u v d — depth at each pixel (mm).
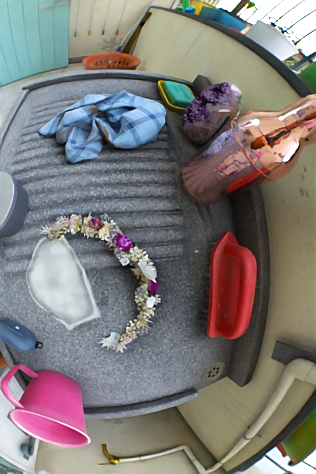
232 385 279
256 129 89
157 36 302
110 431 449
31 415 92
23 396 95
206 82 221
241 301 180
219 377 267
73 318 200
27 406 77
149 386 224
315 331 118
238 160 126
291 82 61
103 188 217
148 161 236
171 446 330
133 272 225
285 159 90
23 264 183
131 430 473
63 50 469
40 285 188
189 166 202
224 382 314
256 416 156
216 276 219
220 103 149
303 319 147
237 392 253
